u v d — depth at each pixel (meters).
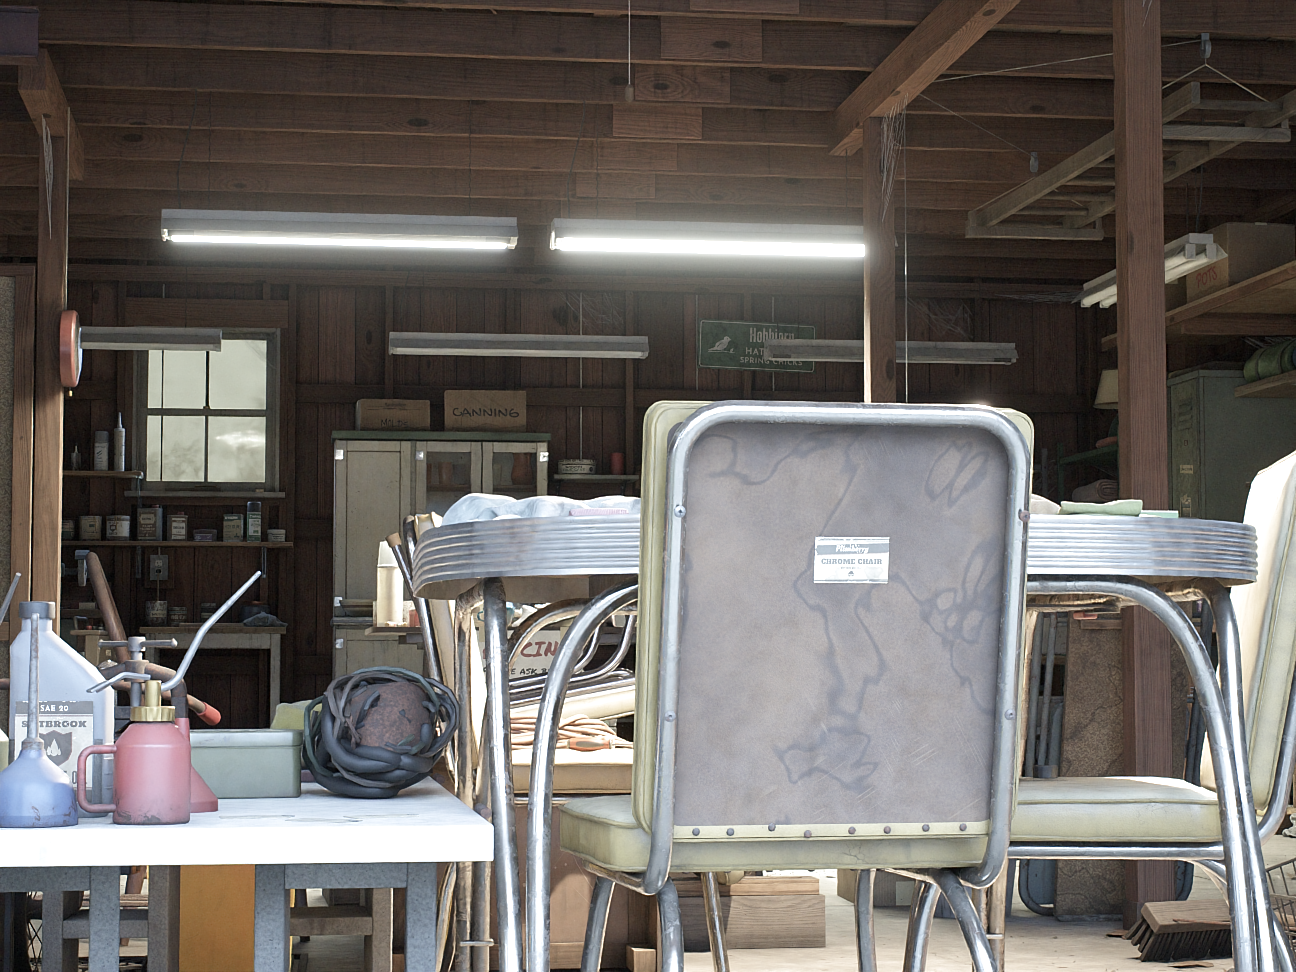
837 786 2.465
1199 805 2.916
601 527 2.568
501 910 2.561
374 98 9.330
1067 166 8.660
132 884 5.467
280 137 9.882
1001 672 2.470
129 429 12.338
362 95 8.729
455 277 12.620
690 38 8.249
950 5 7.393
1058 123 9.696
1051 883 6.081
